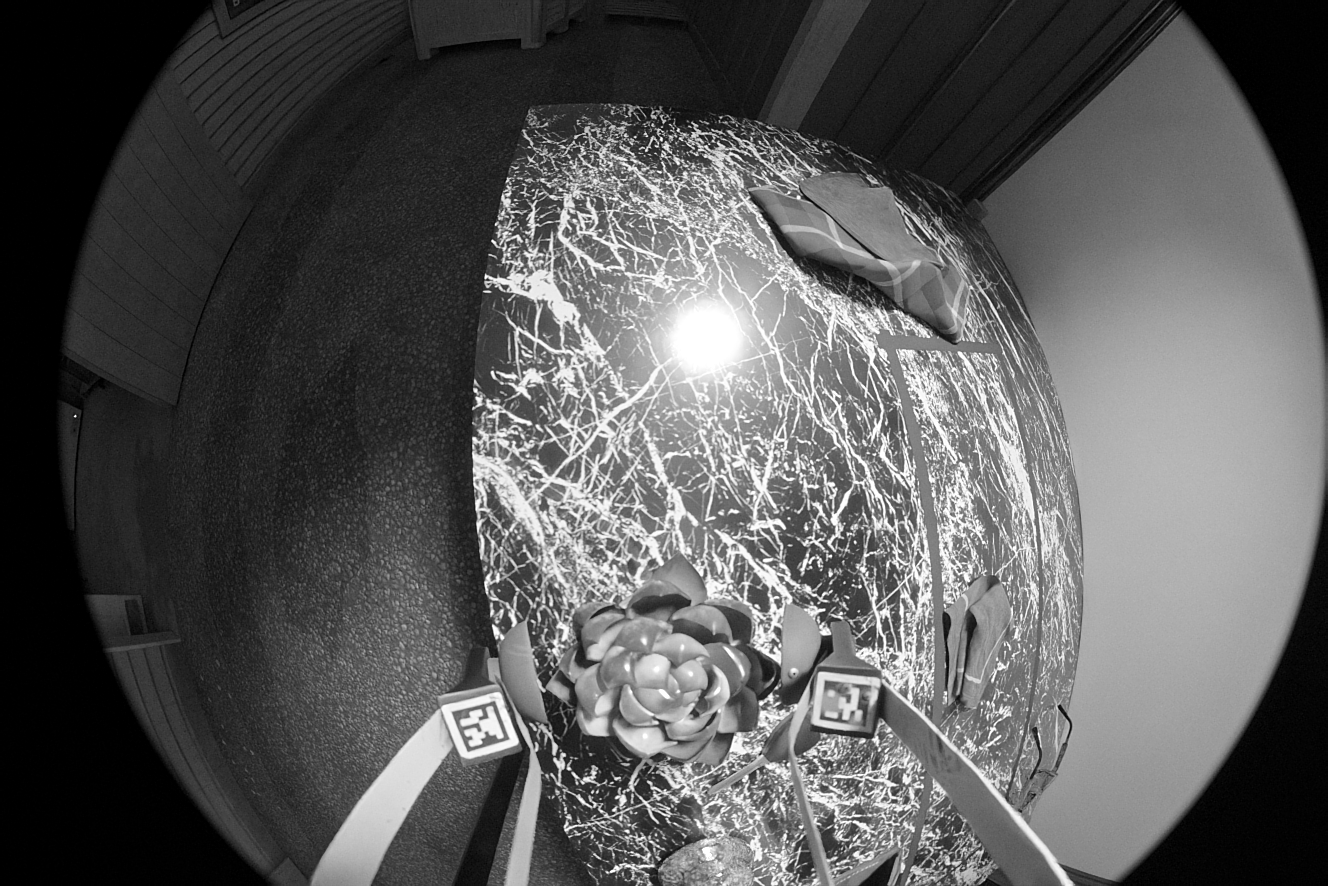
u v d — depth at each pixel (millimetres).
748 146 324
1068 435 357
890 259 308
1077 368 333
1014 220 388
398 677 595
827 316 271
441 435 837
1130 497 239
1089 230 258
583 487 193
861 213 318
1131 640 172
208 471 476
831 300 278
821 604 205
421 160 1063
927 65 805
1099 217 233
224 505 489
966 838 138
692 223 267
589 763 142
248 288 685
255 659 368
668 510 201
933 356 295
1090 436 316
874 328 282
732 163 306
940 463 261
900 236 333
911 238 336
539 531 180
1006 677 221
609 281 234
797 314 264
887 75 900
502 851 429
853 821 149
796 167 332
